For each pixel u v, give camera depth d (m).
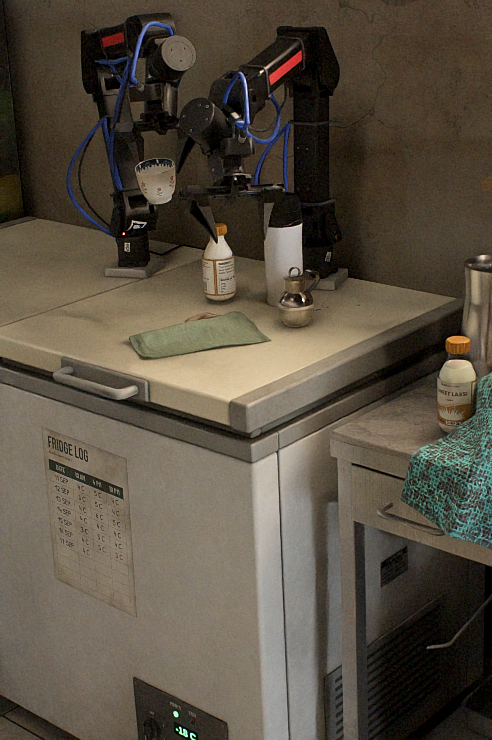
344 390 2.089
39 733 2.635
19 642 2.522
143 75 2.818
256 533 1.981
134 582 2.218
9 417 2.325
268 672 2.070
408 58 2.359
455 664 2.525
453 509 1.791
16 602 2.487
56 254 2.746
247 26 2.587
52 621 2.423
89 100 2.955
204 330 2.187
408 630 2.359
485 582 2.591
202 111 2.043
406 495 1.880
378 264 2.541
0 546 2.468
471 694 2.381
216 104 2.076
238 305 2.354
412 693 2.415
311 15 2.475
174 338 2.176
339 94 2.485
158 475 2.093
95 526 2.245
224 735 2.168
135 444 2.109
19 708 2.719
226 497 1.999
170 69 2.211
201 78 2.709
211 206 2.796
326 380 2.028
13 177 3.046
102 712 2.400
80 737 2.475
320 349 2.113
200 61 2.697
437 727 2.376
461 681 2.557
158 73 2.246
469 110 2.306
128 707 2.339
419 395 2.078
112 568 2.248
